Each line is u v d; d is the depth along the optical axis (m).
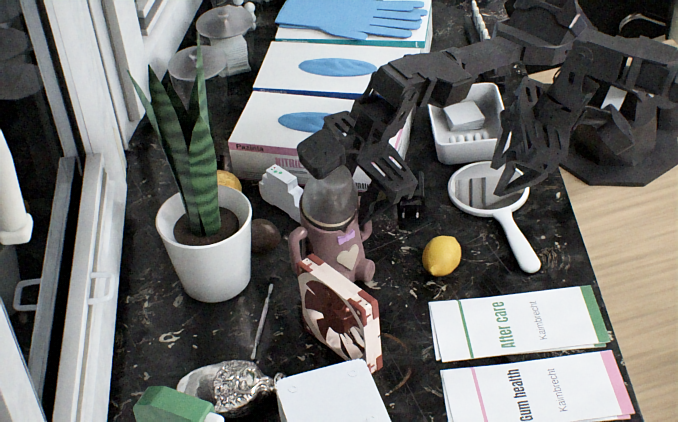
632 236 1.829
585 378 1.452
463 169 1.748
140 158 1.839
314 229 1.540
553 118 1.433
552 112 1.428
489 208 1.681
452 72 1.478
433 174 1.761
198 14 2.133
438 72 1.467
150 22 1.874
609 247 1.815
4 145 0.882
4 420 1.028
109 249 1.553
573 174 1.943
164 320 1.580
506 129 1.503
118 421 1.459
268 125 1.761
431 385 1.465
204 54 1.862
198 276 1.552
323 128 1.557
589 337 1.500
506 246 1.637
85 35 1.544
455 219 1.685
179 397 1.148
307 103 1.795
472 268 1.610
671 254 1.794
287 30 1.946
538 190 1.718
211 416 1.133
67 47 1.488
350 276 1.592
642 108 1.904
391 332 1.535
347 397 1.377
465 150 1.750
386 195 1.494
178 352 1.536
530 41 1.600
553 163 1.400
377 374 1.485
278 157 1.736
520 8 1.659
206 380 1.462
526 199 1.699
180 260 1.539
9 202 0.909
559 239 1.640
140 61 1.837
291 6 1.982
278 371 1.500
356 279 1.605
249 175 1.774
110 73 1.767
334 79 1.835
